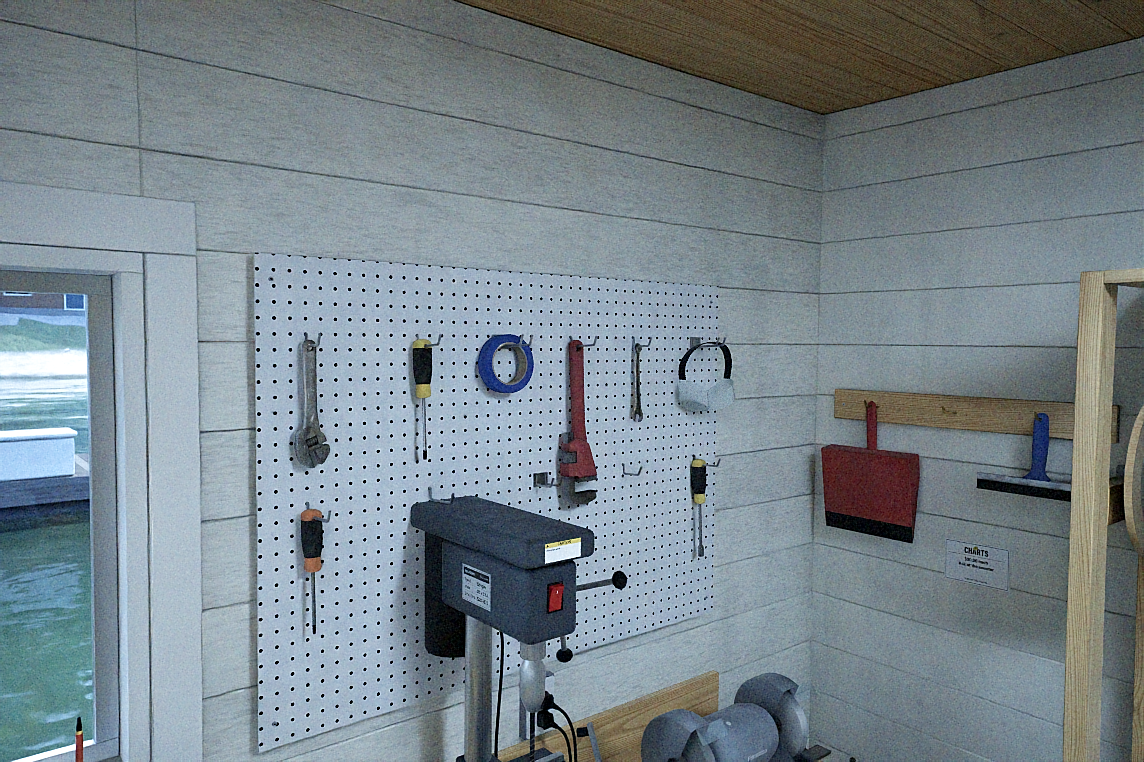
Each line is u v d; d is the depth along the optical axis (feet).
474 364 5.063
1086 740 4.647
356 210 4.613
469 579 4.462
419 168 4.849
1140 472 4.669
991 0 4.930
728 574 6.839
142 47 3.907
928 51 5.782
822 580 7.518
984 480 6.155
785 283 7.143
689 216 6.335
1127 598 5.664
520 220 5.328
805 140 7.222
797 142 7.151
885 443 6.997
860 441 7.179
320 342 4.435
